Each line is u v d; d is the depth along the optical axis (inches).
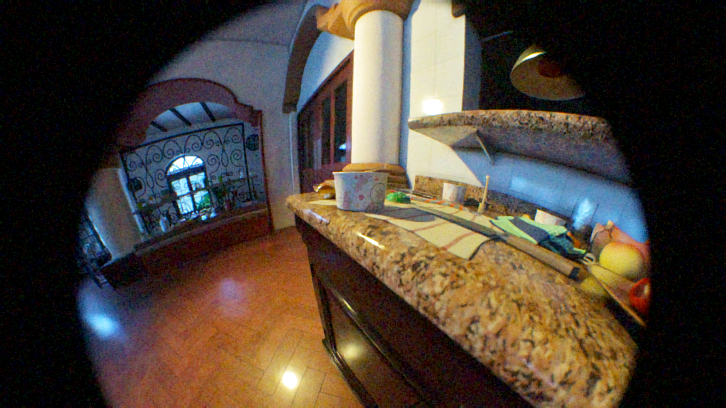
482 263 4.99
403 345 9.11
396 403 14.05
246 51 34.32
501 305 3.25
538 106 40.56
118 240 40.23
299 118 72.93
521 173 14.41
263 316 46.04
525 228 8.65
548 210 12.66
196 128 89.15
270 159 85.60
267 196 97.22
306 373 32.79
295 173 96.15
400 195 13.05
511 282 4.04
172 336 32.33
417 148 27.14
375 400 20.29
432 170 26.81
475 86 14.95
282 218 113.05
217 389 24.67
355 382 25.00
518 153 13.11
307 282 61.62
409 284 5.14
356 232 7.39
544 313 2.83
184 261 73.92
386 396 15.77
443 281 4.34
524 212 15.66
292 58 39.02
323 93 44.87
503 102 50.24
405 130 27.14
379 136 27.37
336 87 37.88
